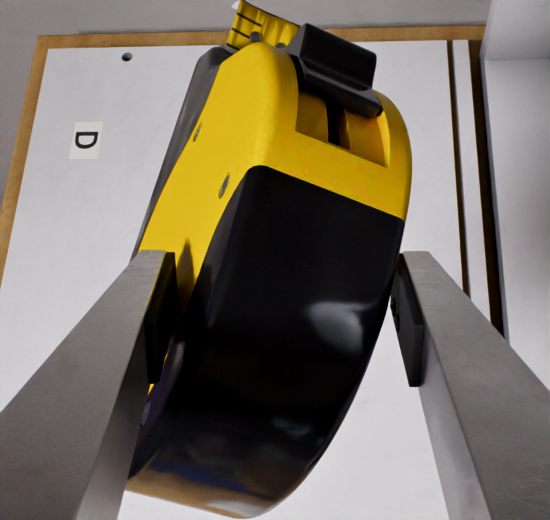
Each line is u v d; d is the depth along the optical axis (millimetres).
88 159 570
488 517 105
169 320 176
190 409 164
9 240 568
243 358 162
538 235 512
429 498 450
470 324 151
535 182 528
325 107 182
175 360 169
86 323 153
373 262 169
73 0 663
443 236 518
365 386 480
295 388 165
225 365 161
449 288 165
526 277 500
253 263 160
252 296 160
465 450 119
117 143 573
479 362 139
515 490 109
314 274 164
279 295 161
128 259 532
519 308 492
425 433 465
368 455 463
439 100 563
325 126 177
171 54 603
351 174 171
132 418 144
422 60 579
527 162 535
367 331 167
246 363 162
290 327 163
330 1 648
